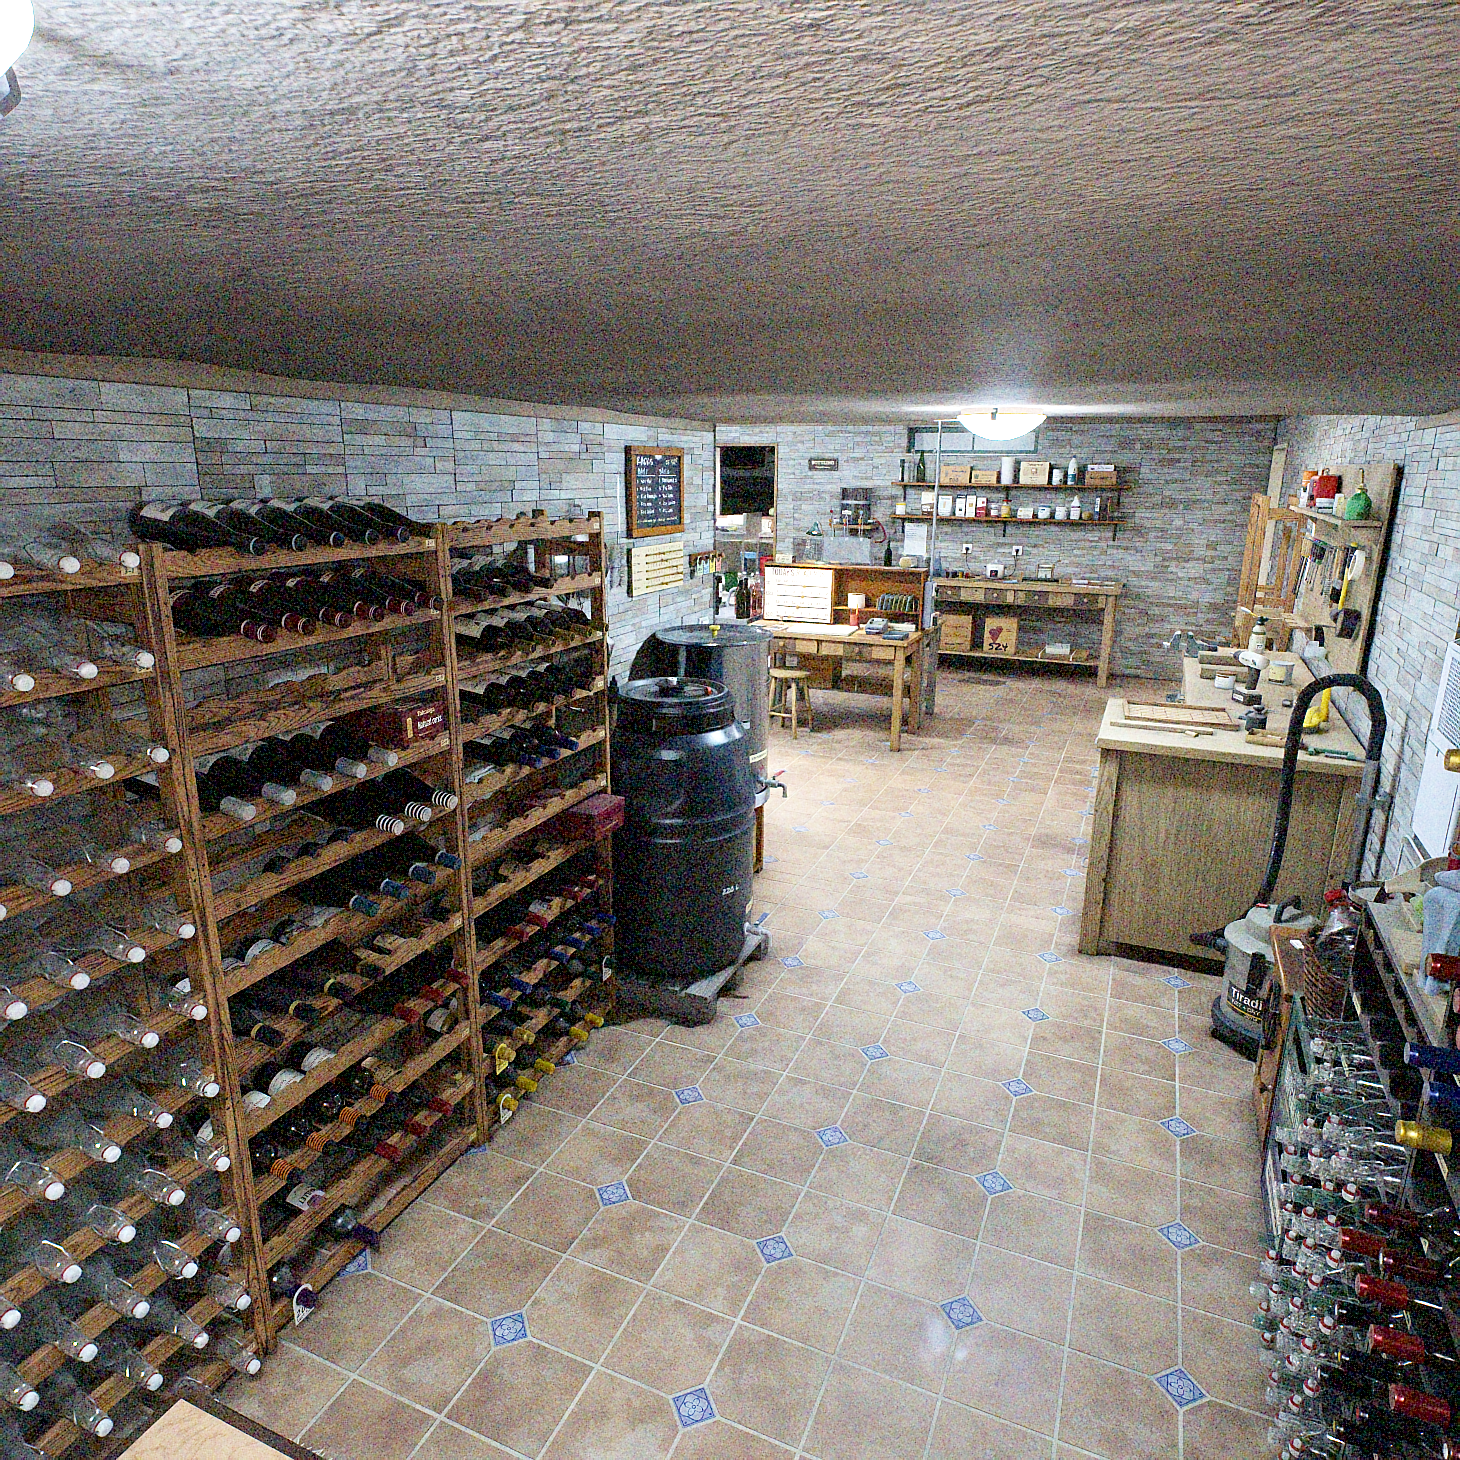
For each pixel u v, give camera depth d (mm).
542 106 551
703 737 3198
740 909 3413
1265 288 1067
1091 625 8924
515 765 2644
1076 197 706
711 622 4351
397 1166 2618
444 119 567
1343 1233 1474
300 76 499
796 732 6742
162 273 1047
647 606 3791
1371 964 1964
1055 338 1445
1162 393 2536
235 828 1837
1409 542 3254
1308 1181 2129
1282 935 2763
